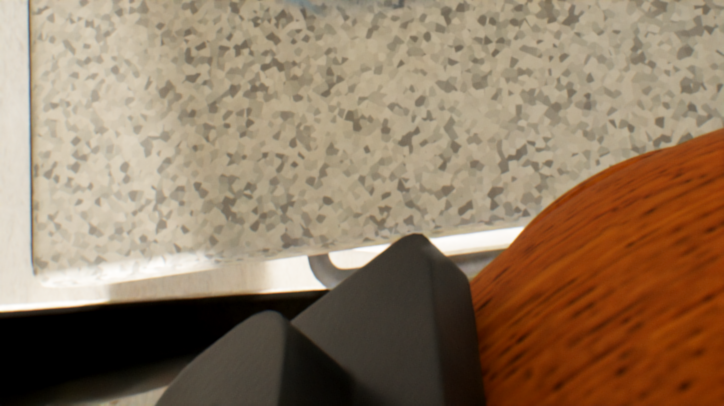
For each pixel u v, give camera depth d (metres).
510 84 0.316
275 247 0.315
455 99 0.317
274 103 0.326
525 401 0.069
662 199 0.079
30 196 0.333
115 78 0.336
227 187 0.321
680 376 0.063
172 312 1.213
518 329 0.075
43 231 0.327
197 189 0.322
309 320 0.085
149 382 0.467
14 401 0.469
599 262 0.076
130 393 0.405
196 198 0.322
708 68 0.308
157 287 0.423
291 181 0.319
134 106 0.332
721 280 0.067
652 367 0.064
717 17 0.311
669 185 0.081
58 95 0.337
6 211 0.317
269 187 0.319
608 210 0.083
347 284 0.085
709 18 0.312
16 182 0.325
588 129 0.309
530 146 0.310
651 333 0.066
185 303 1.213
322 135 0.321
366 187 0.315
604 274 0.074
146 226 0.322
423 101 0.319
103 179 0.328
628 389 0.064
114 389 0.450
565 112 0.311
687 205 0.076
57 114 0.336
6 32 0.333
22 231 0.325
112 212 0.325
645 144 0.305
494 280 0.087
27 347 1.228
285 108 0.325
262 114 0.325
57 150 0.333
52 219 0.327
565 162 0.307
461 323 0.075
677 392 0.062
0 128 0.321
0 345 1.234
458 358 0.071
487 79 0.317
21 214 0.326
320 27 0.330
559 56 0.316
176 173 0.325
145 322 1.214
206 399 0.072
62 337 1.225
